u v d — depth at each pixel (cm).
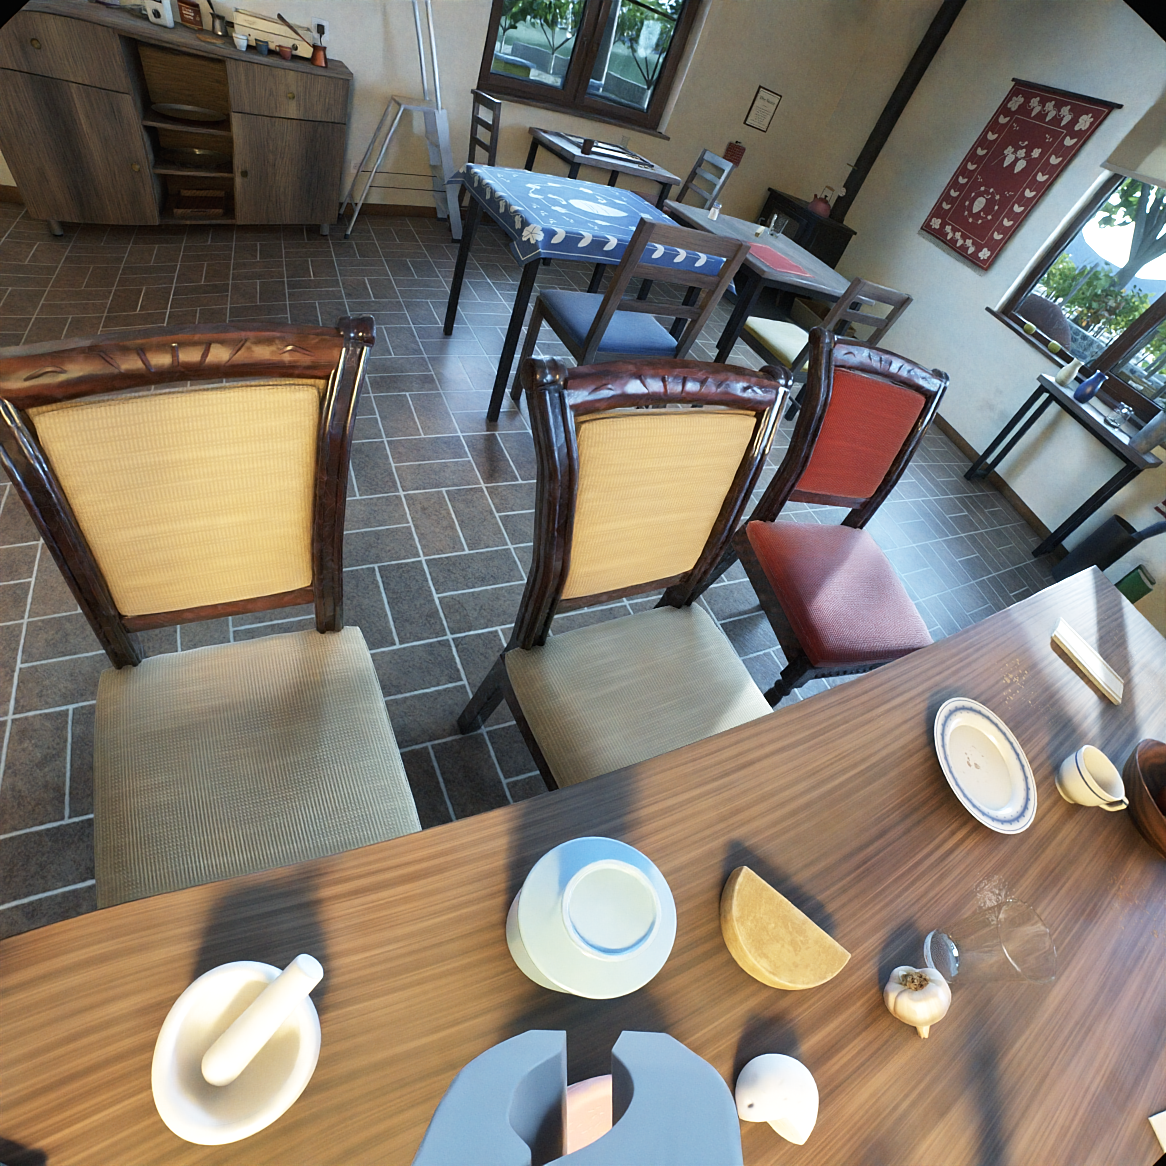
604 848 39.5
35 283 194.8
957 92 292.1
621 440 75.6
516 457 201.2
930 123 309.9
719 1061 39.4
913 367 119.8
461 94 282.4
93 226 237.5
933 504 280.5
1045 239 271.4
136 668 72.7
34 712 101.9
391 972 38.1
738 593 189.6
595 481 77.8
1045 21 251.2
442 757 127.8
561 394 67.7
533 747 93.6
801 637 120.1
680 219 231.7
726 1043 40.5
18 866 85.2
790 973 43.0
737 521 98.0
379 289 256.8
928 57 284.8
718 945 46.0
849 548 140.3
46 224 227.2
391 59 253.5
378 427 191.7
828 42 322.6
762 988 44.2
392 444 188.1
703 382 78.6
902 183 337.7
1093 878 61.2
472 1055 35.8
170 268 227.9
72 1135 27.1
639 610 172.5
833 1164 36.2
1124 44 228.0
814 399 116.2
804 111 360.4
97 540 58.9
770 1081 36.1
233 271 238.4
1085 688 88.4
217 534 66.6
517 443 206.4
